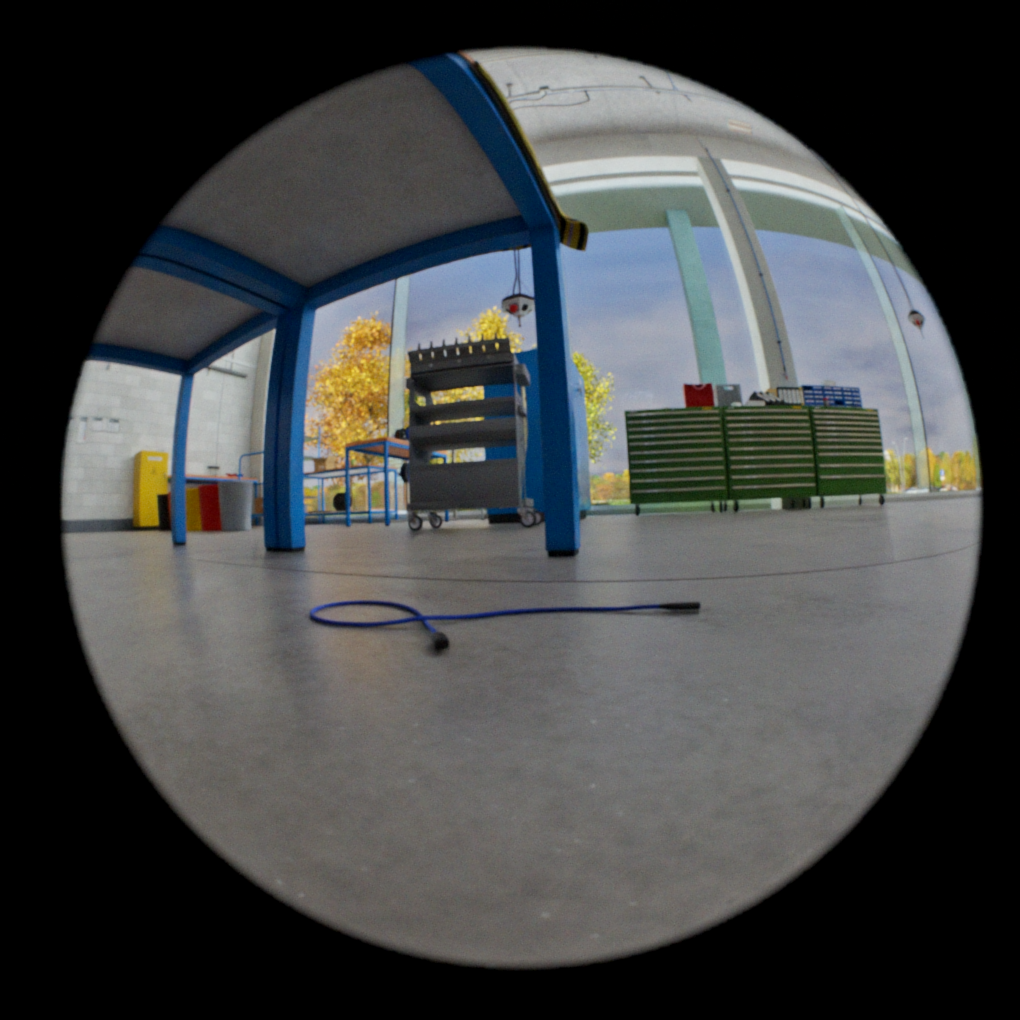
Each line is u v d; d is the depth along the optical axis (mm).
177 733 105
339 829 83
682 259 6422
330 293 1021
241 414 6884
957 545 359
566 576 568
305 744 131
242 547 1229
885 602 241
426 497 2439
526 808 103
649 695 180
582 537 1353
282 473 1049
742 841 69
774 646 215
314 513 6137
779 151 3853
